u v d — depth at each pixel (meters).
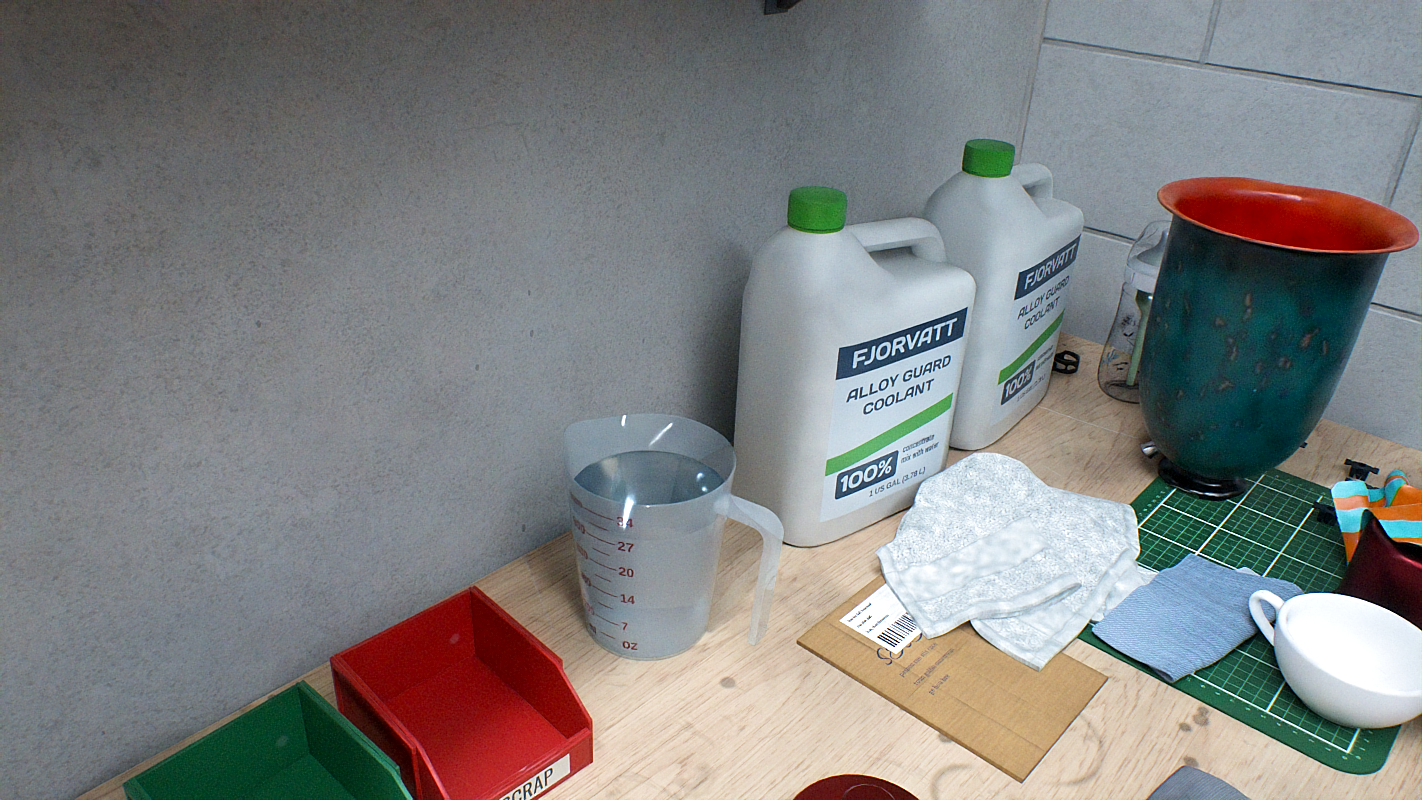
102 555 0.588
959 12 1.062
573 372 0.822
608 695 0.703
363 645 0.654
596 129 0.753
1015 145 1.258
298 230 0.609
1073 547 0.807
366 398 0.685
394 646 0.672
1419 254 1.016
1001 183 0.905
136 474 0.587
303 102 0.585
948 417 0.892
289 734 0.627
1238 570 0.843
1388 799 0.648
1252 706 0.711
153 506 0.601
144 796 0.546
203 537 0.631
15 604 0.562
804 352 0.773
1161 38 1.114
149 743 0.653
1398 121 0.993
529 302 0.762
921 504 0.858
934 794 0.639
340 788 0.623
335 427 0.675
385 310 0.672
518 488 0.821
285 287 0.615
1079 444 1.020
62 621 0.584
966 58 1.104
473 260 0.711
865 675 0.722
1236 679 0.734
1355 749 0.680
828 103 0.950
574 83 0.723
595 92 0.740
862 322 0.771
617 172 0.783
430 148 0.656
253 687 0.697
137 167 0.532
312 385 0.651
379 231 0.649
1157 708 0.710
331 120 0.600
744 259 0.937
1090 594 0.785
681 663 0.732
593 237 0.788
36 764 0.602
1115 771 0.660
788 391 0.798
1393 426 1.080
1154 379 0.904
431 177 0.664
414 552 0.763
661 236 0.844
